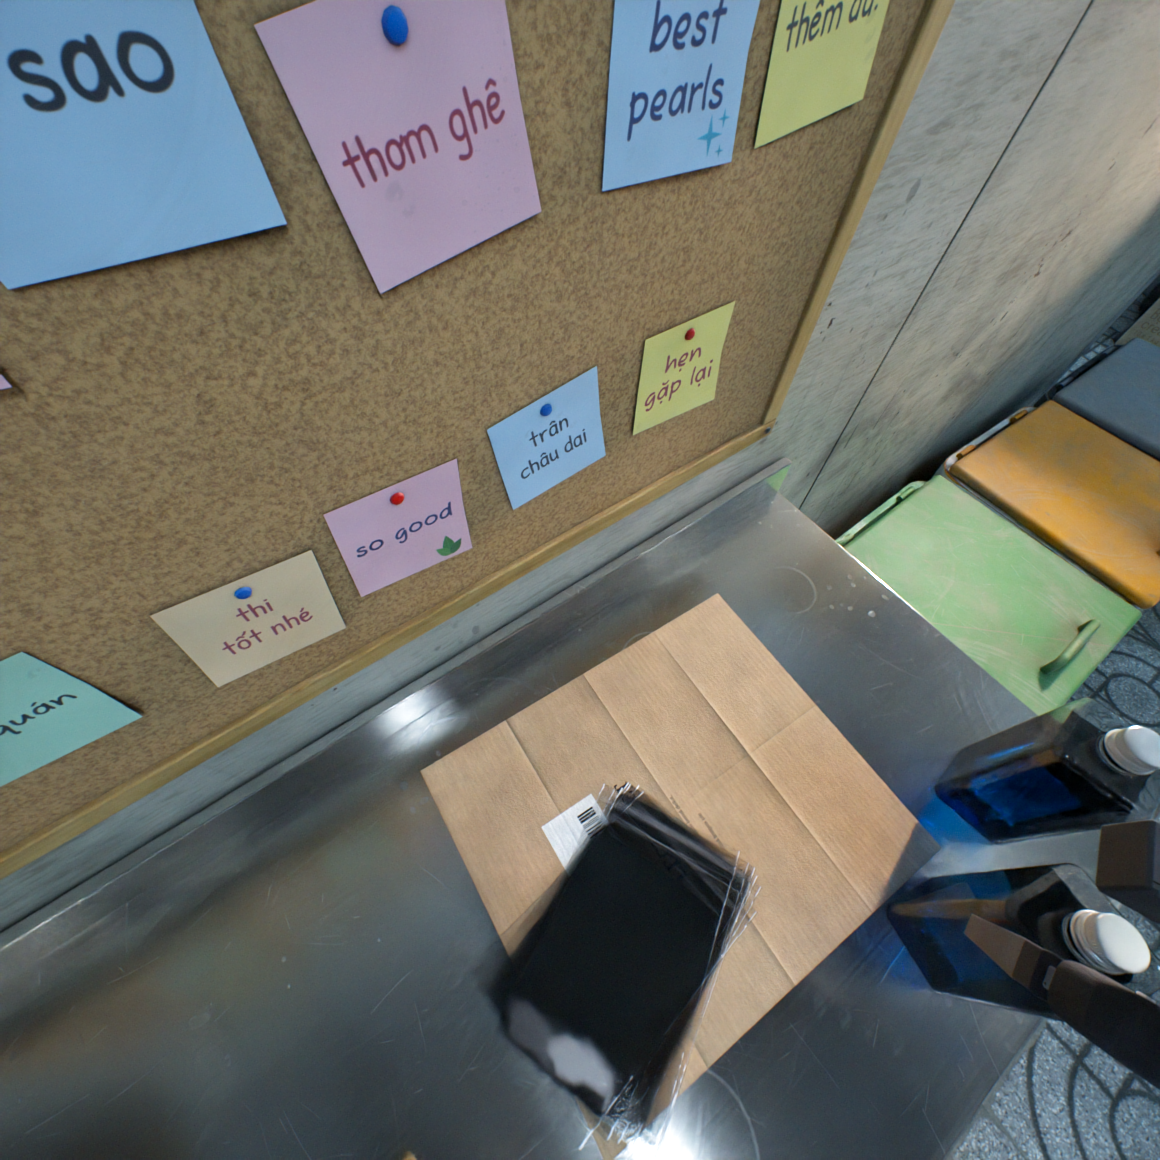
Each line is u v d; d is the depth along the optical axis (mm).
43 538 206
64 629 238
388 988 408
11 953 387
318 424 240
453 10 167
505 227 222
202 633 284
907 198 411
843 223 358
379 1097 377
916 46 286
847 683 541
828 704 529
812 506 872
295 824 465
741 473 600
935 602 843
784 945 422
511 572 422
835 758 498
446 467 306
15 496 191
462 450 305
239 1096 377
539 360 291
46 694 255
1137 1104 989
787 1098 380
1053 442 1034
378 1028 396
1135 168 654
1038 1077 1004
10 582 211
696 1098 379
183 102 148
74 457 193
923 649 562
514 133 201
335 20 154
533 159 214
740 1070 387
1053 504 953
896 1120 376
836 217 355
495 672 540
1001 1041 399
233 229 170
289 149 168
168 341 185
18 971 409
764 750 501
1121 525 931
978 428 1256
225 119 154
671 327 336
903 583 860
